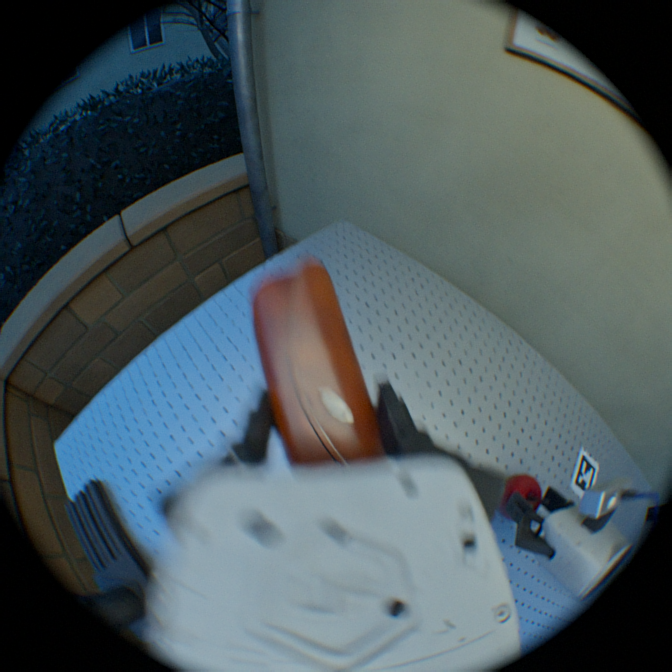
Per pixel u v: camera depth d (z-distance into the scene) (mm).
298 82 459
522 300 483
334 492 62
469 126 315
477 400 344
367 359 379
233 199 958
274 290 150
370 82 362
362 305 437
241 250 1208
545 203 308
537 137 233
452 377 365
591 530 84
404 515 53
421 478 64
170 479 257
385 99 380
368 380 360
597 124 122
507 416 327
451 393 350
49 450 452
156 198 783
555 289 394
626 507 167
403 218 610
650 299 191
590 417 310
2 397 276
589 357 384
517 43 108
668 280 137
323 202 792
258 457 101
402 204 580
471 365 378
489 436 310
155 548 191
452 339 405
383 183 573
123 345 916
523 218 367
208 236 991
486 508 65
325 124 538
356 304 438
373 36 250
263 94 561
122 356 939
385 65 305
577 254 309
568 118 160
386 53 277
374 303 441
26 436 350
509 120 249
